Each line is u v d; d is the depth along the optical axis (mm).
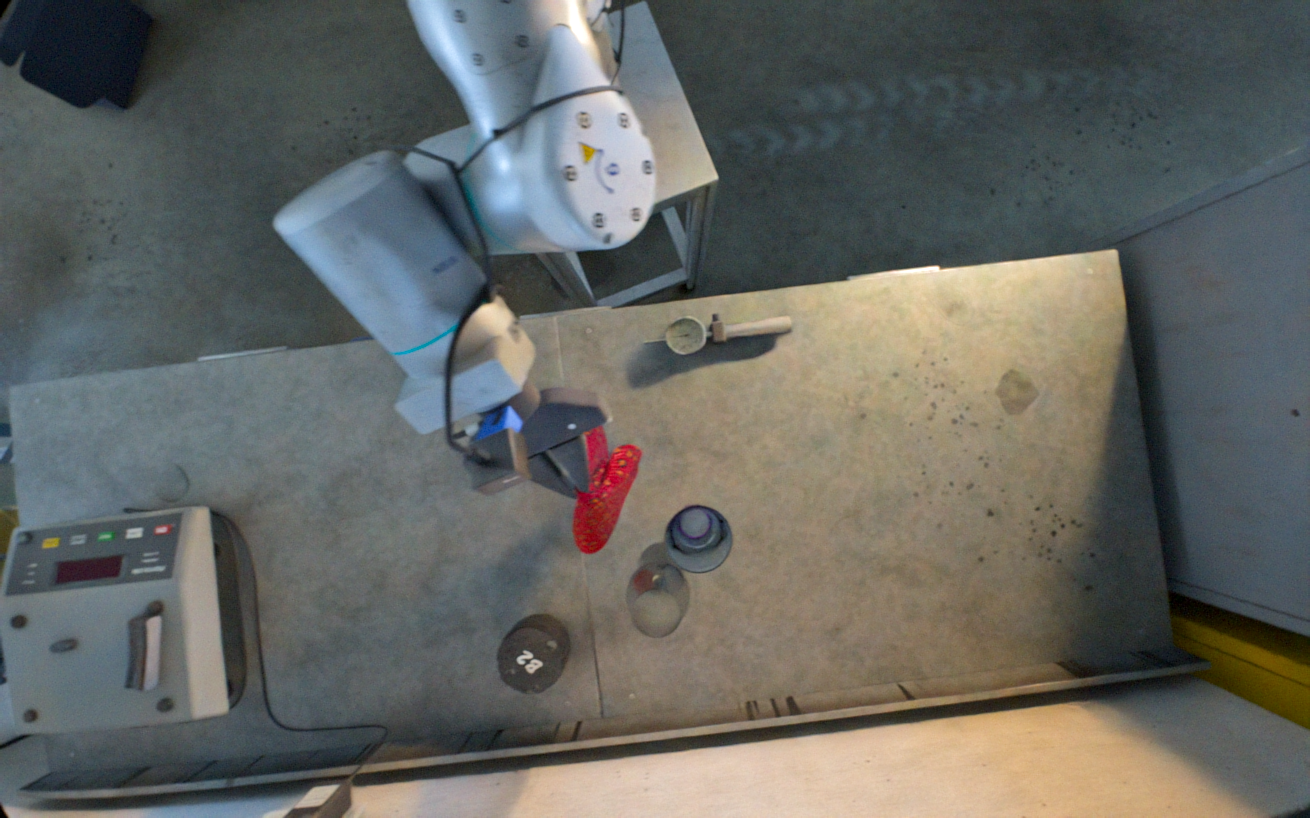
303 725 862
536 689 797
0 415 1755
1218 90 1749
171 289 1763
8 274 1770
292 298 1757
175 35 1791
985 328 872
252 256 1763
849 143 1755
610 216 365
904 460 866
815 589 861
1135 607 855
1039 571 858
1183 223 807
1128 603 855
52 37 1531
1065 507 861
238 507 874
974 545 860
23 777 917
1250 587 770
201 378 882
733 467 868
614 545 866
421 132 1771
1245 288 730
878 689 839
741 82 1765
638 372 875
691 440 871
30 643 783
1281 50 1751
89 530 813
